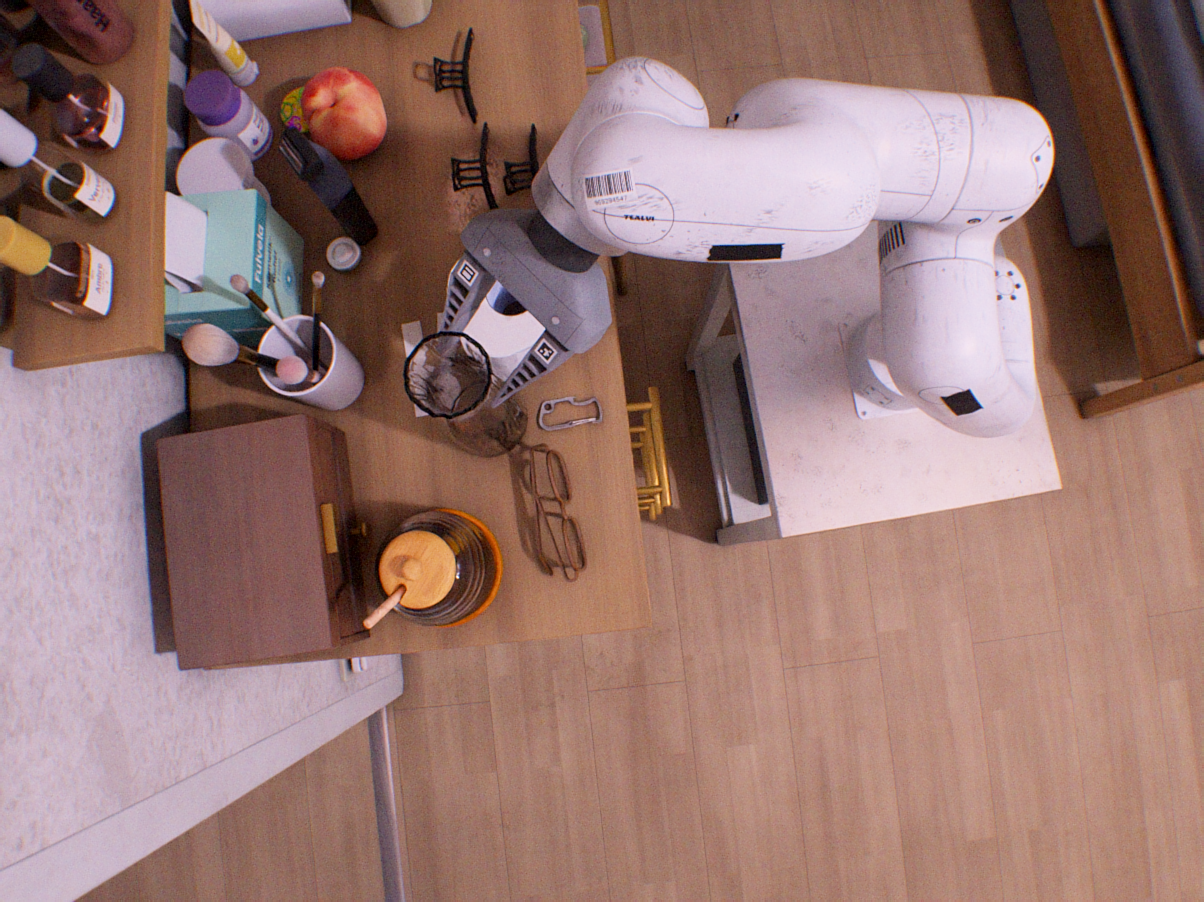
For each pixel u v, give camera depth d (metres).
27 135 0.457
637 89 0.409
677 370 1.547
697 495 1.512
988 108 0.423
